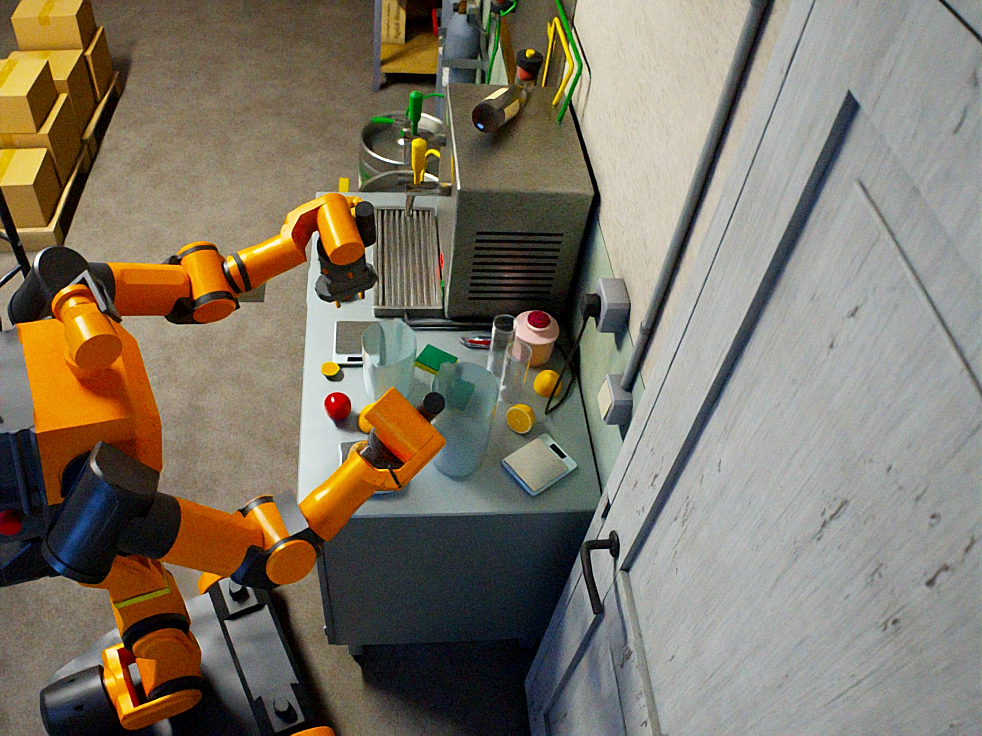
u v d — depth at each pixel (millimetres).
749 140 901
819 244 787
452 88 1914
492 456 1747
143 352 2902
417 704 2227
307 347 1881
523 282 1895
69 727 1765
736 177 938
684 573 1131
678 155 1284
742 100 1049
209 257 1427
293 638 2306
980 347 562
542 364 1923
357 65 4290
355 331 1902
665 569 1206
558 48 2037
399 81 4225
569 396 1874
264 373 2905
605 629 1539
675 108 1290
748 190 908
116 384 1113
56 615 2246
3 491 1071
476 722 2213
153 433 1129
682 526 1141
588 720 1632
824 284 769
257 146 3745
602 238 1716
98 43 3596
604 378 1573
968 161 548
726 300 974
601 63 1702
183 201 3447
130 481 1003
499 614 2087
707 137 1117
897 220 659
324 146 3793
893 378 661
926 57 587
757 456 914
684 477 1150
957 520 578
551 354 1950
